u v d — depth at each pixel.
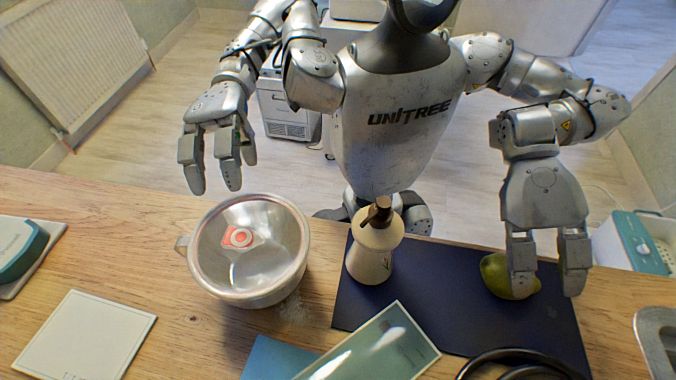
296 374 0.406
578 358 0.411
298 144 1.956
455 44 0.487
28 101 1.675
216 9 2.934
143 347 0.428
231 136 0.390
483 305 0.454
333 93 0.444
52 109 1.712
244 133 0.482
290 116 1.794
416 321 0.441
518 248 0.367
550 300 0.457
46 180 0.614
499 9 2.346
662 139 1.572
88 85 1.896
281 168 1.834
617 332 0.433
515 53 0.465
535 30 2.407
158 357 0.421
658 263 1.150
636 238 1.214
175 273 0.493
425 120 0.485
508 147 0.386
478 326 0.436
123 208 0.571
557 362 0.387
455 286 0.471
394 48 0.432
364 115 0.460
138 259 0.509
